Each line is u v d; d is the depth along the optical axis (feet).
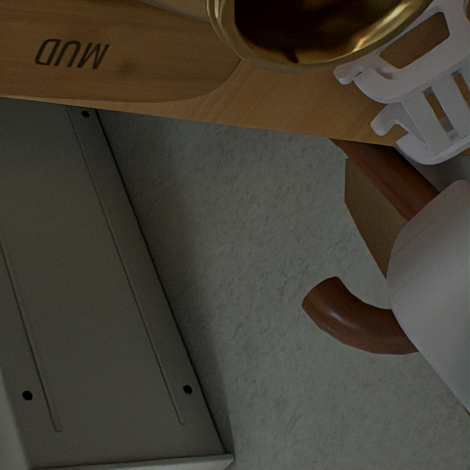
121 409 2.729
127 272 3.032
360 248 2.475
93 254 3.016
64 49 1.339
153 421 2.757
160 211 3.115
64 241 2.991
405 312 1.344
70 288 2.895
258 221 2.767
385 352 1.945
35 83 1.370
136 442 2.688
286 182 2.689
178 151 3.059
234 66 1.478
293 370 2.635
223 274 2.870
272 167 2.733
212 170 2.930
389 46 1.795
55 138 3.233
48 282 2.869
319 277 2.578
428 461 2.282
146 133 3.192
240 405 2.788
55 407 2.630
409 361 2.340
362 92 1.871
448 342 1.331
